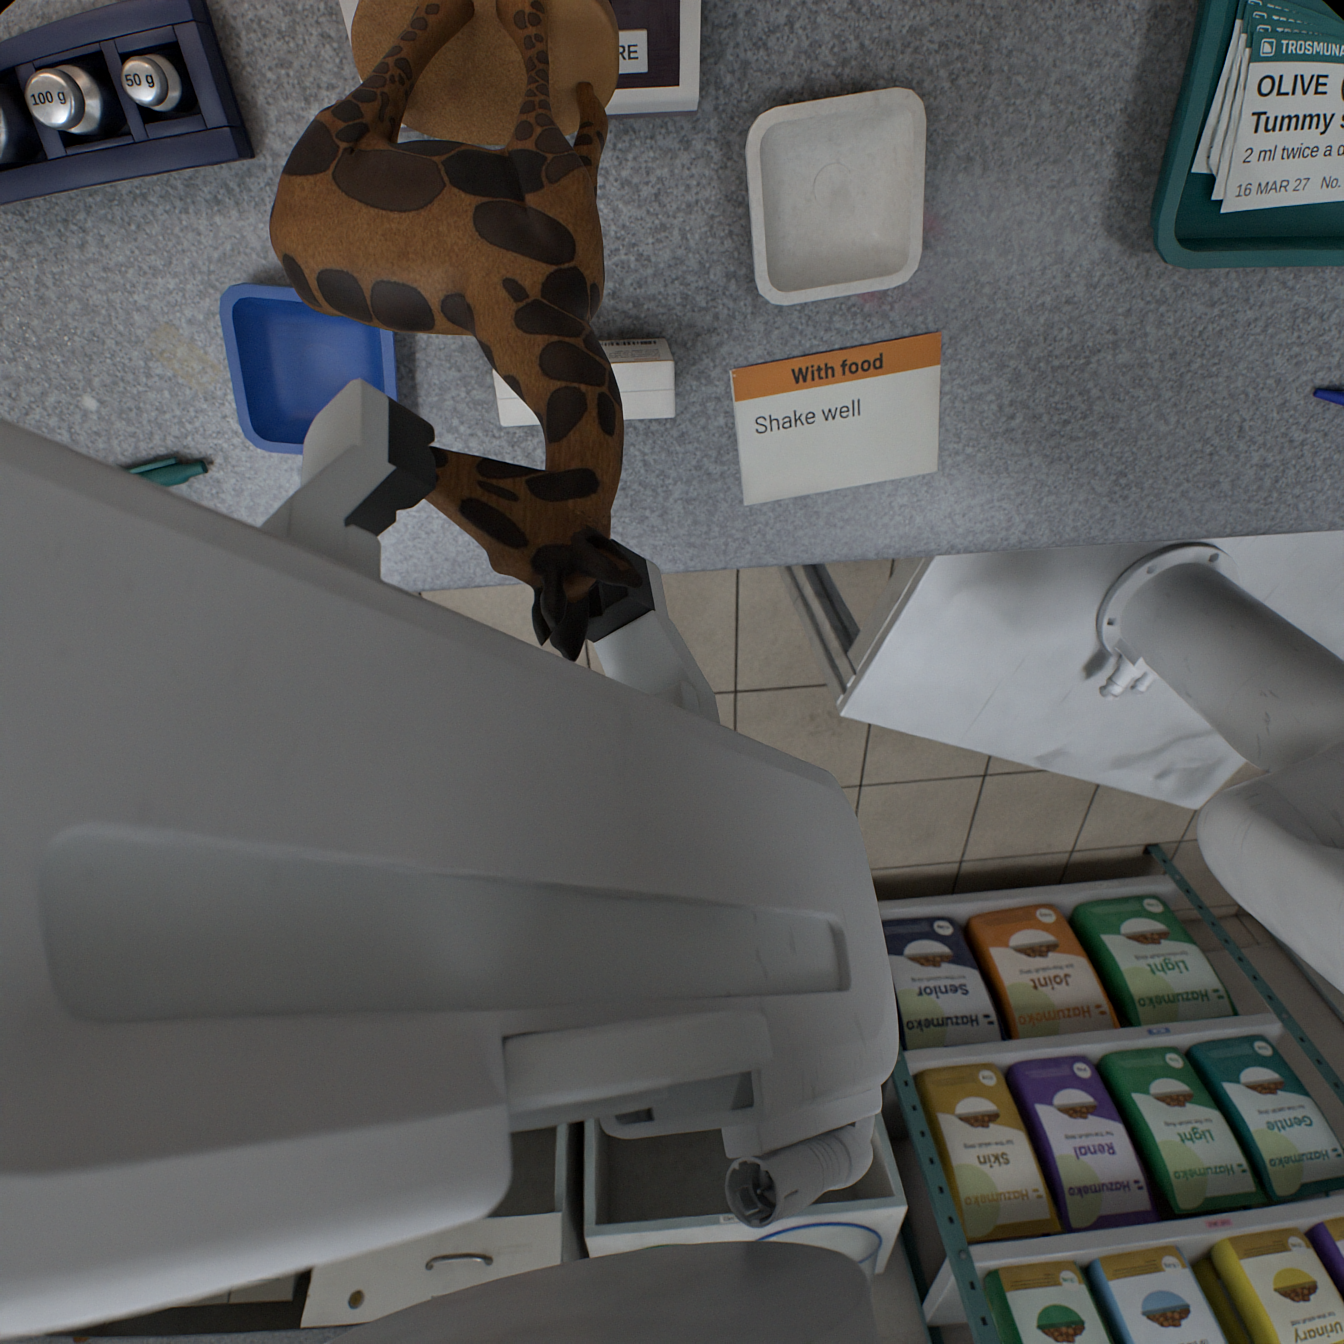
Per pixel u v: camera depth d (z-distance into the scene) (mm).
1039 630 713
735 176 352
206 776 72
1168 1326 1228
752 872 145
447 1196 63
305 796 79
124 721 68
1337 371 424
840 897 172
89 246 348
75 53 291
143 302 363
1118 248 381
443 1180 64
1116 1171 1450
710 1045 94
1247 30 324
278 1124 57
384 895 85
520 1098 84
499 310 179
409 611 101
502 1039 87
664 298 380
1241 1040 1618
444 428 409
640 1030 90
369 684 91
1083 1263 1339
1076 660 736
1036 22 325
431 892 90
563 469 161
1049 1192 1526
